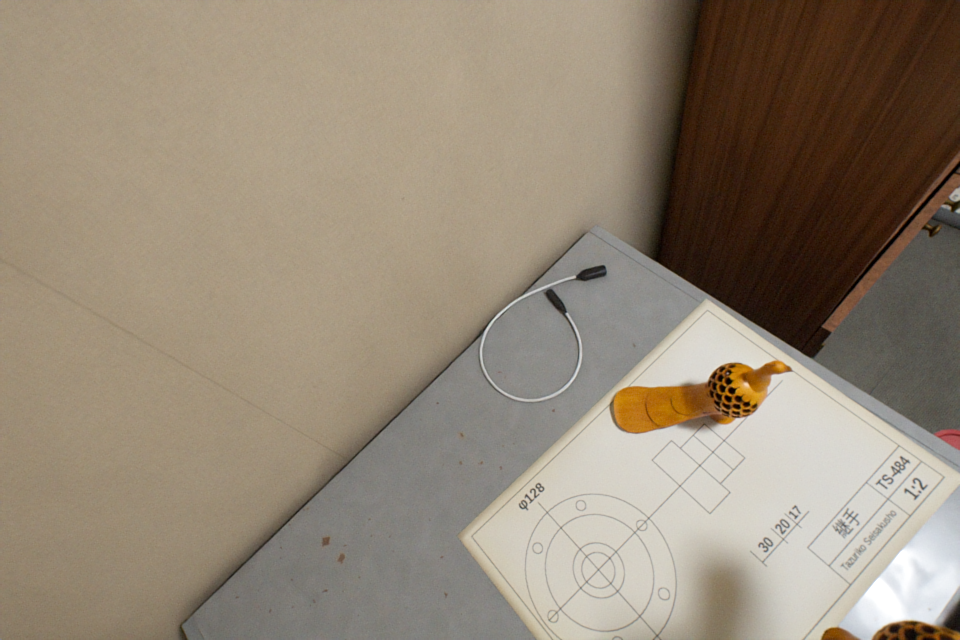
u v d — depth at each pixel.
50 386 0.366
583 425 0.647
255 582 0.645
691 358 0.657
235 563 0.674
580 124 0.629
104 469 0.440
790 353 0.634
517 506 0.620
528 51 0.496
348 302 0.530
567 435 0.646
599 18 0.538
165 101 0.311
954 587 0.501
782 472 0.576
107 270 0.346
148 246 0.355
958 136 0.535
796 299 0.879
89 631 0.552
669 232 1.014
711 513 0.572
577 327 0.711
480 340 0.734
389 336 0.614
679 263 1.062
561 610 0.560
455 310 0.682
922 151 0.569
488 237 0.635
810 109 0.628
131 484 0.471
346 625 0.600
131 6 0.275
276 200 0.403
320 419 0.616
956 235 1.424
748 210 0.818
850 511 0.546
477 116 0.500
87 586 0.510
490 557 0.600
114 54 0.282
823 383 0.609
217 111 0.335
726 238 0.903
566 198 0.710
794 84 0.621
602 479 0.613
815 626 0.509
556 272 0.758
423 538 0.626
